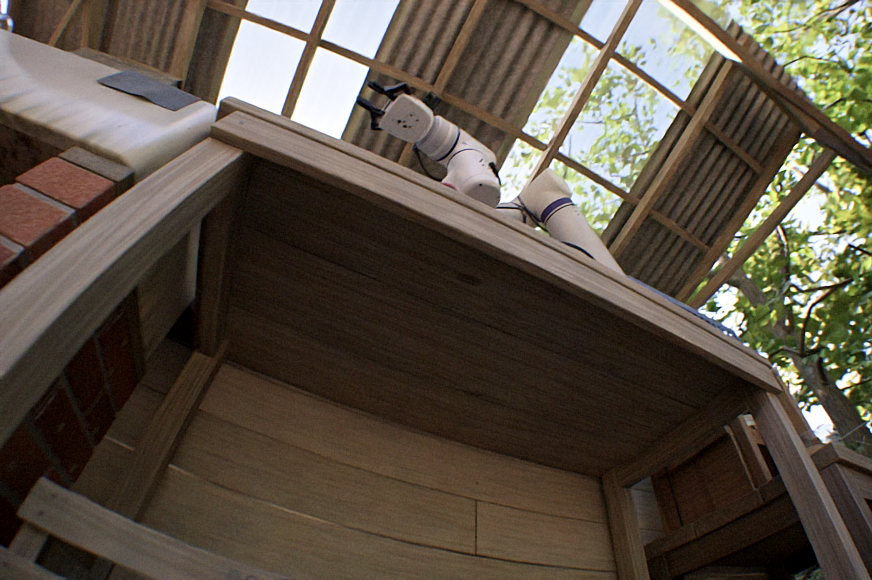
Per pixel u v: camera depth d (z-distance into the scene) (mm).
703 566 822
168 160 493
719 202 2101
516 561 871
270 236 704
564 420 974
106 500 527
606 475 1134
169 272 642
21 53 464
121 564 215
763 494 741
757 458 855
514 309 763
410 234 680
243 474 756
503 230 640
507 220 664
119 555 218
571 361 841
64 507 217
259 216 675
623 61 1720
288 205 659
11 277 271
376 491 864
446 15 1670
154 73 1237
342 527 771
